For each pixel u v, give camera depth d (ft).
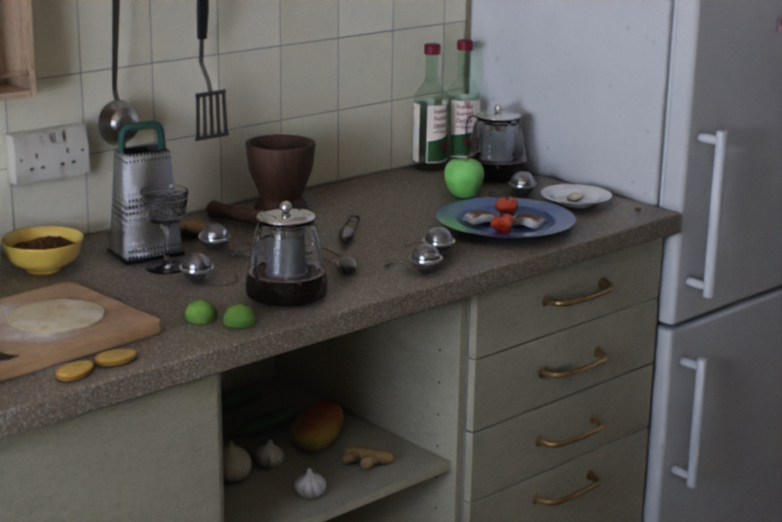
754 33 9.659
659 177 9.695
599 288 9.363
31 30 8.042
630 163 9.821
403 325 9.042
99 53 8.685
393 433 9.320
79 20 8.542
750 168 10.012
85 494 7.036
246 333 7.396
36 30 8.373
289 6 9.548
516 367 8.994
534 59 10.275
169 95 9.089
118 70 8.800
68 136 8.551
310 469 8.460
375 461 8.818
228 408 9.554
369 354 9.350
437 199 9.771
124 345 7.220
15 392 6.659
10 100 8.370
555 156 10.311
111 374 6.872
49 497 6.900
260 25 9.428
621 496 10.099
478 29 10.621
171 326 7.475
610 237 9.095
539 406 9.270
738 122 9.783
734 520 11.009
